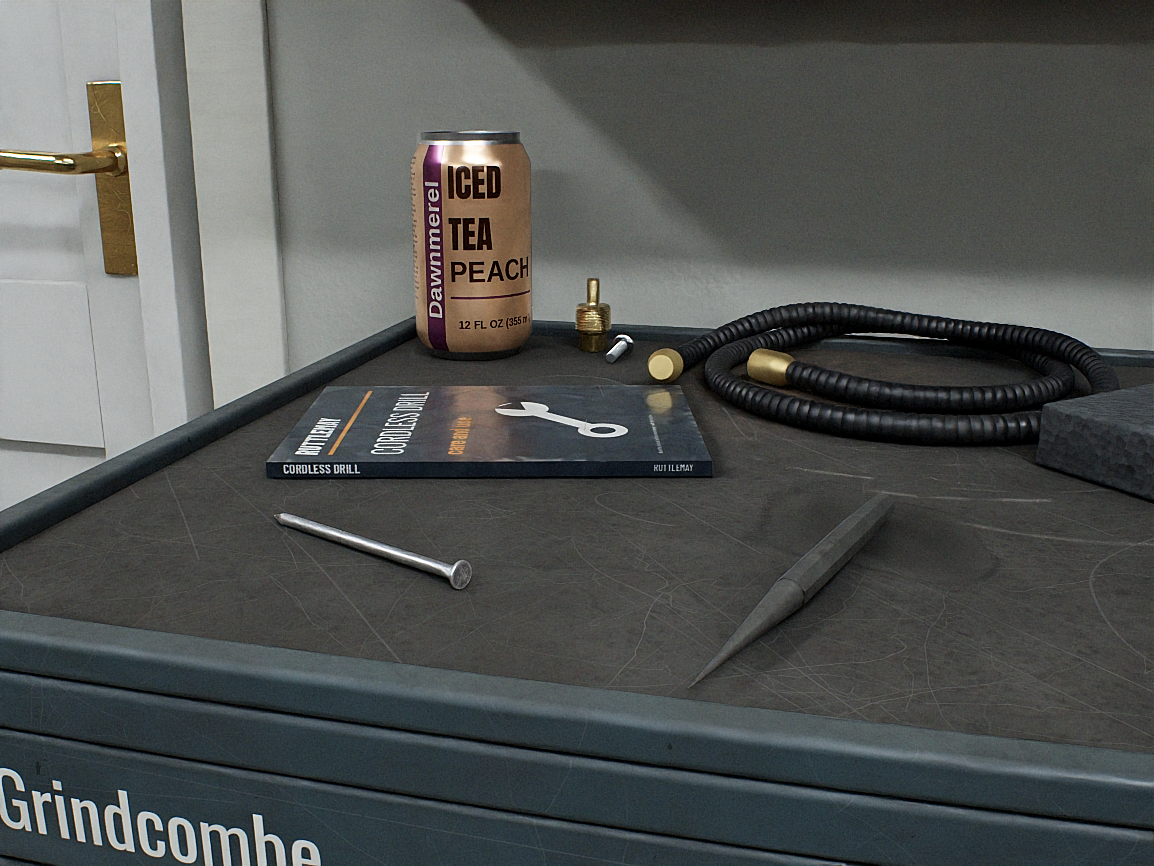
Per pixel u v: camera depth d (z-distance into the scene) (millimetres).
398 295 771
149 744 292
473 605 329
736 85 680
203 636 309
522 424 486
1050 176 650
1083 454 431
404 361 636
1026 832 238
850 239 687
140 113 785
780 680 286
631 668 292
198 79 759
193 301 839
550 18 697
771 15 665
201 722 286
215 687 282
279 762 283
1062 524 390
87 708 294
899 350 655
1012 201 659
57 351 953
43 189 931
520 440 464
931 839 244
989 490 425
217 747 287
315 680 274
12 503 1026
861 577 348
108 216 901
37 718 300
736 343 619
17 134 924
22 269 957
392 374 606
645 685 284
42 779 306
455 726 267
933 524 391
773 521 394
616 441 462
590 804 263
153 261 813
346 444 458
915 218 675
